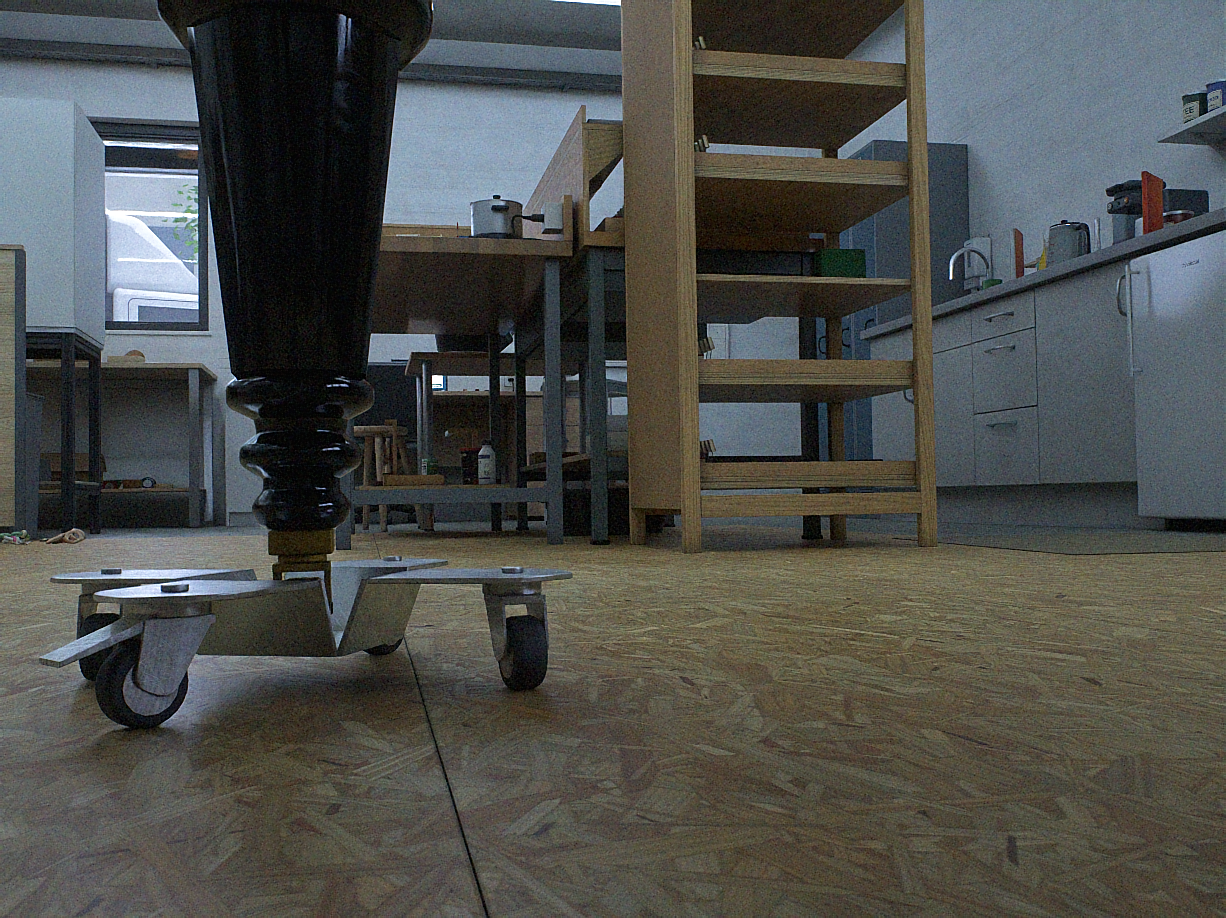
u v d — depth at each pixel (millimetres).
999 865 406
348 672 891
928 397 2785
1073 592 1480
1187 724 643
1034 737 616
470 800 506
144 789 535
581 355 4739
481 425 7258
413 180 7385
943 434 4893
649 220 2941
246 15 780
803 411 3370
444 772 565
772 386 2778
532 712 712
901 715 683
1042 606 1308
